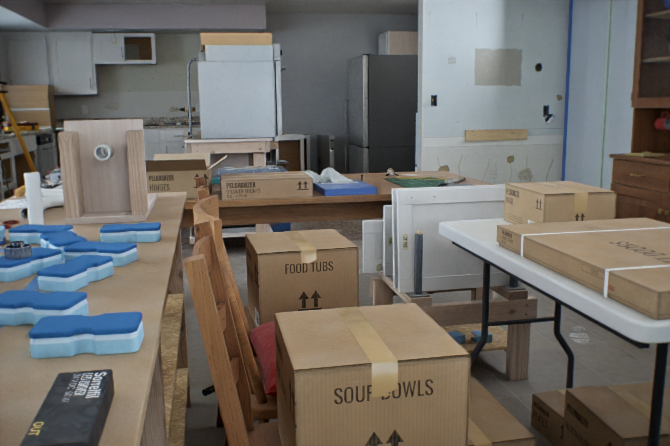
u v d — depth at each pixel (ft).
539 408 7.699
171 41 28.379
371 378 3.788
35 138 23.064
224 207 10.017
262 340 5.830
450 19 17.268
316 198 9.893
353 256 6.844
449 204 8.740
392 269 9.605
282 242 7.100
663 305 4.318
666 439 5.838
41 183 10.823
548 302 12.745
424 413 3.893
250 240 7.238
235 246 18.154
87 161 6.218
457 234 7.424
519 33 17.700
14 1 20.954
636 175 13.116
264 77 16.326
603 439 6.098
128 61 27.253
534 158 18.440
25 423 2.217
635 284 4.523
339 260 6.813
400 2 26.505
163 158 10.519
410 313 4.659
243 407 4.807
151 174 9.715
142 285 3.930
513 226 6.594
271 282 6.679
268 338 5.781
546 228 6.471
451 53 17.438
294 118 29.999
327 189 9.954
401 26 30.178
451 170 18.030
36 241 5.173
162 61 28.457
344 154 30.747
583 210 7.155
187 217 9.936
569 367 8.349
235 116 16.364
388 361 3.793
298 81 29.733
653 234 6.119
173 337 6.646
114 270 4.298
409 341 4.108
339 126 30.464
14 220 6.176
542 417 7.644
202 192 6.283
